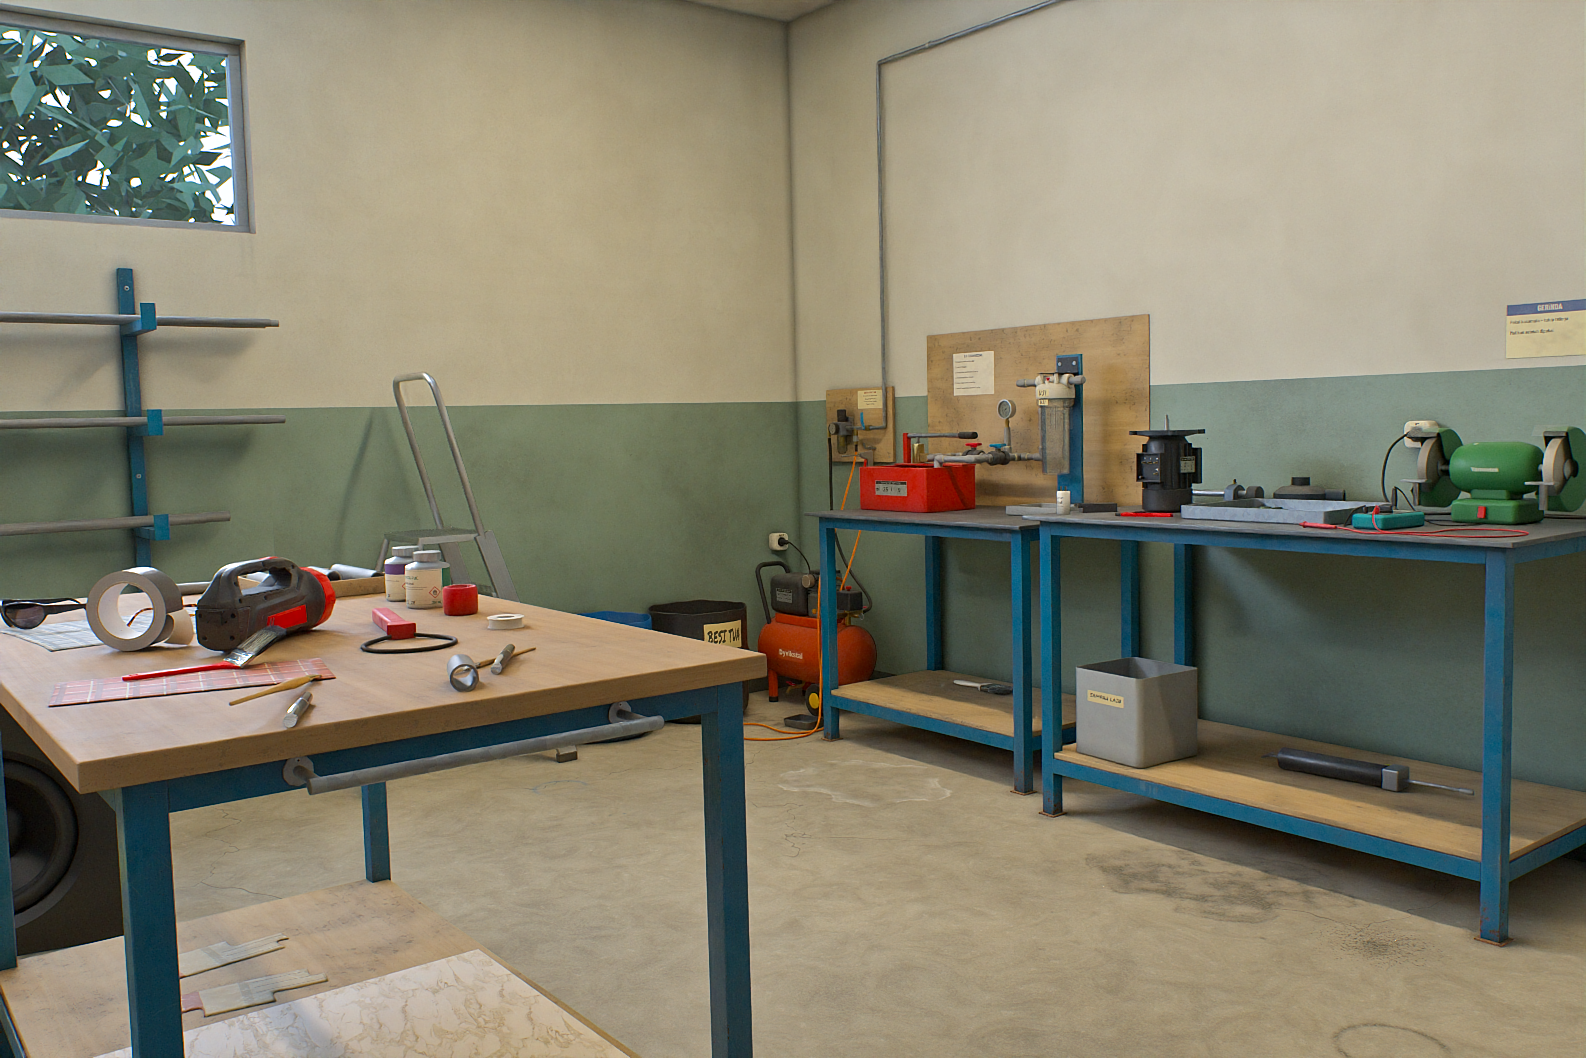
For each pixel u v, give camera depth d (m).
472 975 2.245
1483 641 3.341
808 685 5.351
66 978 2.282
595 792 4.013
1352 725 3.638
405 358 4.478
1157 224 4.033
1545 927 2.795
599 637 1.826
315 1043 2.009
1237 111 3.790
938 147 4.755
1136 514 3.479
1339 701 3.664
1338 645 3.655
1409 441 3.412
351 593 2.362
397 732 1.372
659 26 5.026
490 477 4.688
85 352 3.884
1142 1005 2.474
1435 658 3.441
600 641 1.791
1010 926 2.874
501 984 2.205
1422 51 3.361
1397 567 3.506
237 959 2.339
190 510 4.082
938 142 4.753
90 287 3.884
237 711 1.394
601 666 1.604
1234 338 3.848
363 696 1.457
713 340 5.245
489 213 4.639
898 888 3.125
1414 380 3.435
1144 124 4.046
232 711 1.395
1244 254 3.804
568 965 2.725
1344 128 3.539
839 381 5.286
